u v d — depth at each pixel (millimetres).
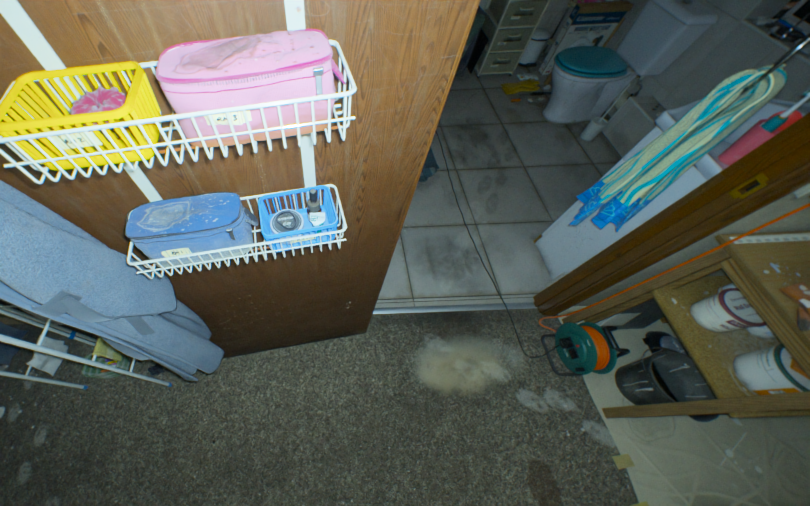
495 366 1566
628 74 2143
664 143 969
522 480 1324
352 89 327
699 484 1294
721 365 1073
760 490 1275
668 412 1174
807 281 908
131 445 1445
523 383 1521
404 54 422
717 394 1040
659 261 1186
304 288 1034
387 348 1633
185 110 331
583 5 2467
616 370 1535
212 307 1042
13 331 1226
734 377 1052
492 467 1351
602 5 2401
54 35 340
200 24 354
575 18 2484
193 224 513
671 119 1133
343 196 658
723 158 1013
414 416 1464
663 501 1270
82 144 335
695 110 895
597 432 1404
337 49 377
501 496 1299
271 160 542
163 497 1339
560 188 2159
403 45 412
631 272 1227
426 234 2000
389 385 1539
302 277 960
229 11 348
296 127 369
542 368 1553
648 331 1627
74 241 534
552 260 1788
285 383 1561
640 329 1634
